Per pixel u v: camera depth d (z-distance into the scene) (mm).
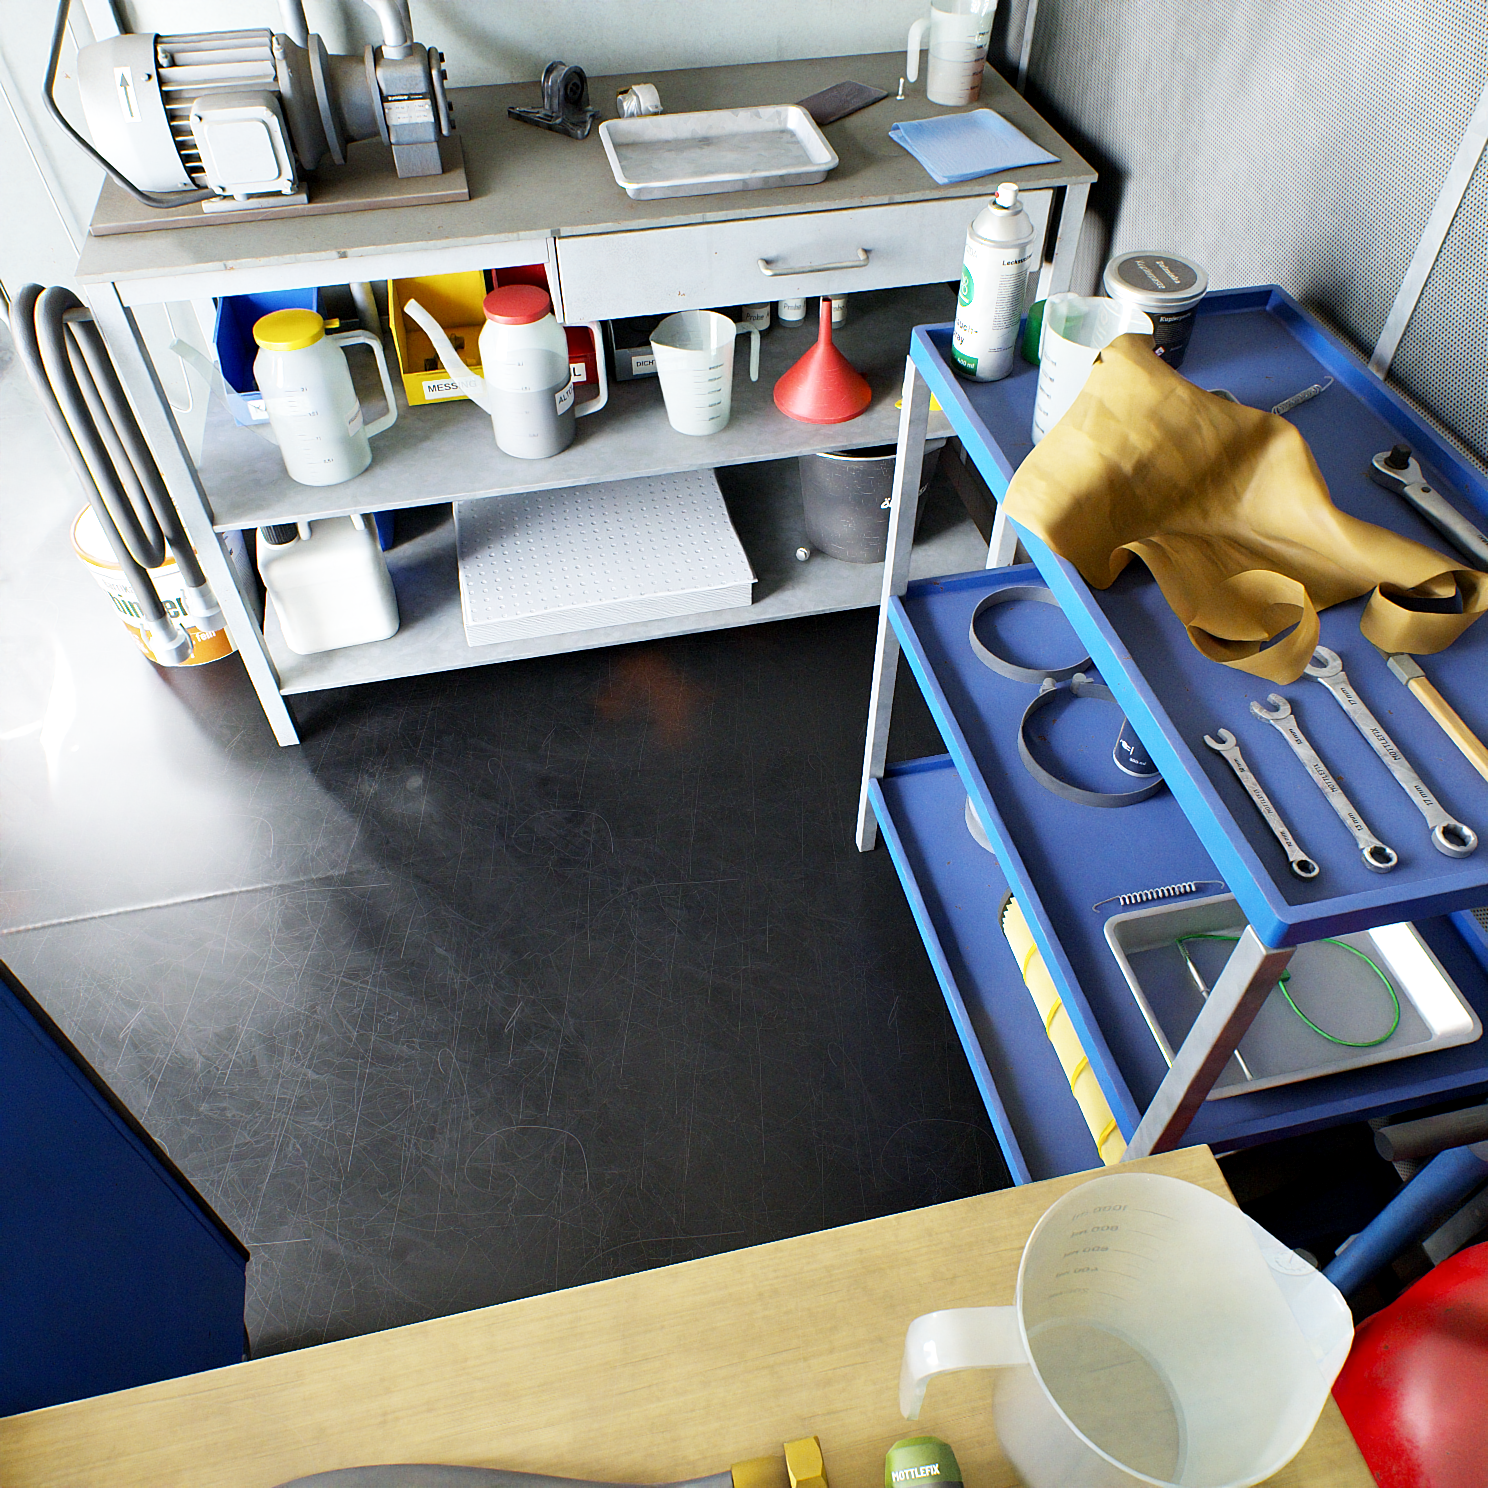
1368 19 1211
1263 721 928
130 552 1729
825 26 1924
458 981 1783
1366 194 1253
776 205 1587
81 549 2066
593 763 2072
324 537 1968
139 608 2115
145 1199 1104
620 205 1588
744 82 1881
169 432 1637
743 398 1986
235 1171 1590
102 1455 596
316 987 1777
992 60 2073
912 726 2129
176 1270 1148
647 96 1739
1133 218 1708
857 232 1634
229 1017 1744
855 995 1766
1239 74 1424
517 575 2119
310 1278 1499
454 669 2228
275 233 1535
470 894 1888
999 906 1517
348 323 2101
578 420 1943
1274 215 1403
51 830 1976
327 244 1514
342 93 1517
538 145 1719
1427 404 1217
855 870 1918
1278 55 1352
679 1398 612
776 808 2004
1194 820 868
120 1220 1044
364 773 2058
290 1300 1481
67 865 1928
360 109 1532
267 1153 1607
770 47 1928
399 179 1608
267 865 1927
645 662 2240
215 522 1765
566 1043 1715
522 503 2259
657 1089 1667
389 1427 604
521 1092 1665
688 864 1927
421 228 1544
